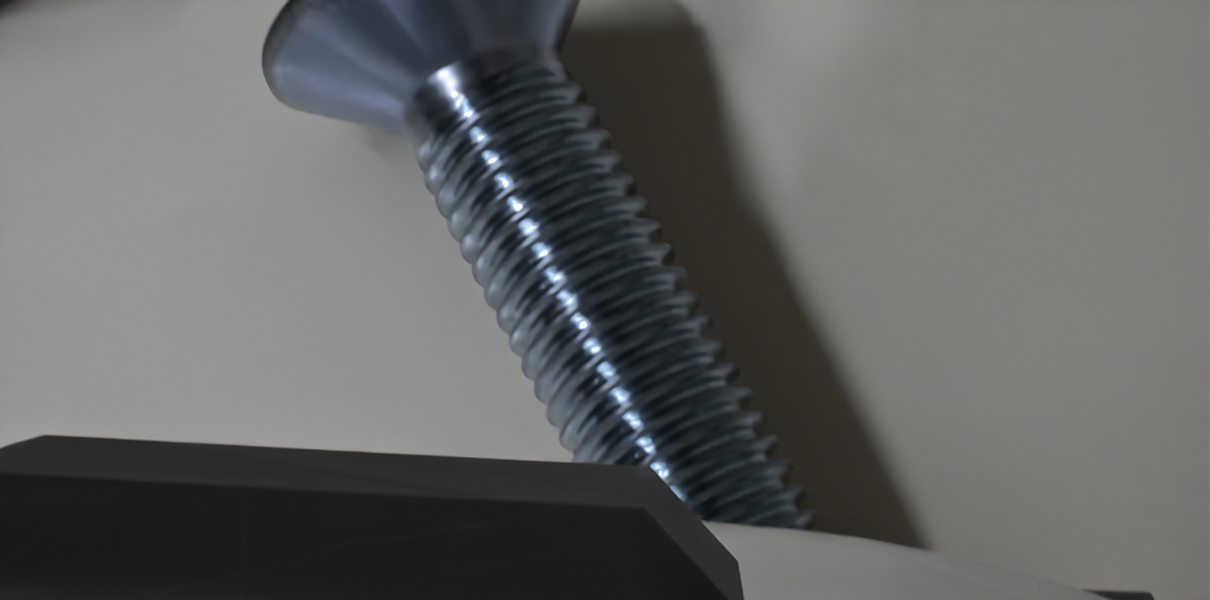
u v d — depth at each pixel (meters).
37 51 0.188
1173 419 0.173
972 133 0.183
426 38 0.167
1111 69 0.184
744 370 0.176
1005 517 0.171
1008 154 0.182
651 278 0.164
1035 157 0.182
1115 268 0.178
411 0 0.166
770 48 0.186
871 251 0.179
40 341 0.178
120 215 0.182
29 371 0.177
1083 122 0.183
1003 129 0.183
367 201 0.182
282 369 0.177
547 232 0.164
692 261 0.179
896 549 0.090
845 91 0.184
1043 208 0.180
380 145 0.184
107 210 0.182
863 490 0.172
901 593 0.084
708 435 0.159
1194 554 0.169
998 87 0.184
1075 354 0.175
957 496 0.171
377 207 0.182
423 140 0.169
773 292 0.178
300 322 0.178
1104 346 0.175
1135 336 0.176
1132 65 0.184
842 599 0.083
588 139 0.168
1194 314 0.176
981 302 0.177
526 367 0.166
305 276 0.180
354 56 0.168
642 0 0.188
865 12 0.187
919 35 0.186
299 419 0.175
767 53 0.186
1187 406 0.173
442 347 0.177
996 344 0.176
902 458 0.173
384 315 0.178
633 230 0.165
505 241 0.165
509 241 0.165
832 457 0.173
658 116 0.184
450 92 0.168
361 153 0.184
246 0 0.189
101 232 0.182
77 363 0.178
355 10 0.166
